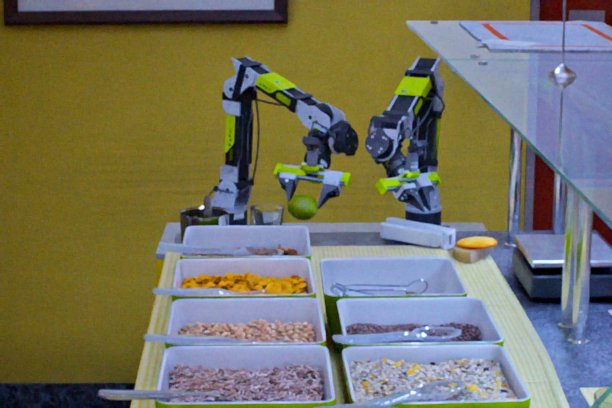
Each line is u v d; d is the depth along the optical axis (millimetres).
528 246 3092
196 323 2577
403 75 4675
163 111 4674
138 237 4763
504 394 2170
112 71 4640
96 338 4834
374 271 2867
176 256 3350
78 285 4792
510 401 2084
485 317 2523
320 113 3533
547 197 4839
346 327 2571
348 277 2867
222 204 3758
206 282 2784
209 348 2326
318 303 2564
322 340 2381
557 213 3438
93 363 4853
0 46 4610
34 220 4738
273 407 2081
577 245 2694
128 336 4836
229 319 2593
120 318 4822
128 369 4862
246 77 3645
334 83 4673
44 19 4571
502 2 4634
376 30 4640
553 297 2985
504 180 4763
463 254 3298
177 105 4672
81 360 4849
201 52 4637
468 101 4701
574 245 2790
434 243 3422
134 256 4776
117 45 4622
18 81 4636
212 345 2338
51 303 4802
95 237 4758
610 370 2580
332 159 4728
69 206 4732
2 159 4690
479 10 4637
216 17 4590
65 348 4838
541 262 2971
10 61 4621
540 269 3024
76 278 4786
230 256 3033
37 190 4717
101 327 4826
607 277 2979
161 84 4655
